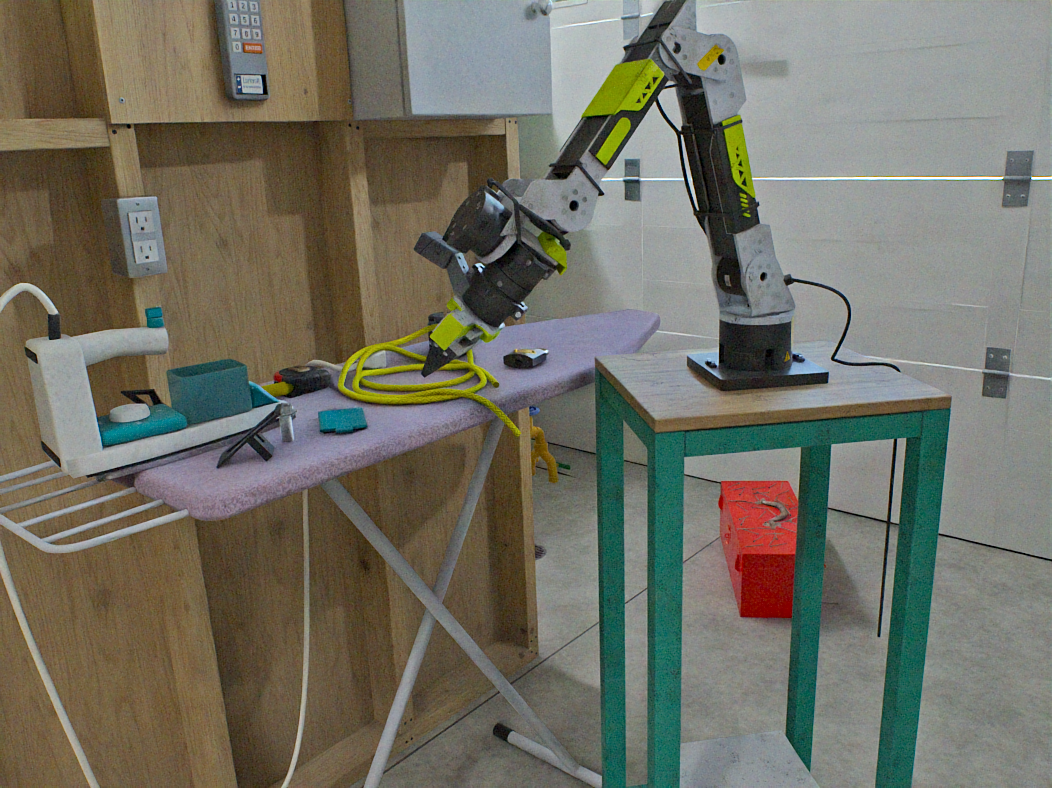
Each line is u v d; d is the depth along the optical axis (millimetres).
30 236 1227
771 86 2717
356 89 1475
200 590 1420
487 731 1894
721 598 2401
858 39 2519
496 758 1809
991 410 2524
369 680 1860
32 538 838
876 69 2507
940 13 2367
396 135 1582
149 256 1216
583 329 1578
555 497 3132
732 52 1000
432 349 1008
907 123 2489
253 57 1310
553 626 2297
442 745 1855
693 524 2867
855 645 2153
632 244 3182
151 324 977
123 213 1181
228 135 1430
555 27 3188
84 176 1270
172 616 1448
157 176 1351
